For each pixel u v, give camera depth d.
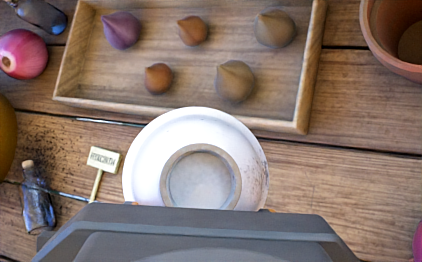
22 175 0.633
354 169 0.432
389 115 0.428
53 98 0.580
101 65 0.601
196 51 0.537
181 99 0.532
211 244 0.142
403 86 0.428
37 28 0.688
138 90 0.563
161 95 0.546
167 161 0.202
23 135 0.650
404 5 0.402
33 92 0.660
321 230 0.155
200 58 0.532
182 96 0.532
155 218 0.155
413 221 0.399
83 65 0.616
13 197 0.633
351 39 0.462
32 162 0.605
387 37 0.403
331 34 0.472
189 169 0.211
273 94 0.481
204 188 0.211
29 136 0.644
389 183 0.415
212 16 0.538
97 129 0.588
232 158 0.205
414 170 0.408
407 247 0.396
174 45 0.553
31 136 0.640
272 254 0.137
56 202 0.594
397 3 0.395
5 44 0.603
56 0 0.683
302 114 0.437
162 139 0.220
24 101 0.665
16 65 0.607
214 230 0.149
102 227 0.146
